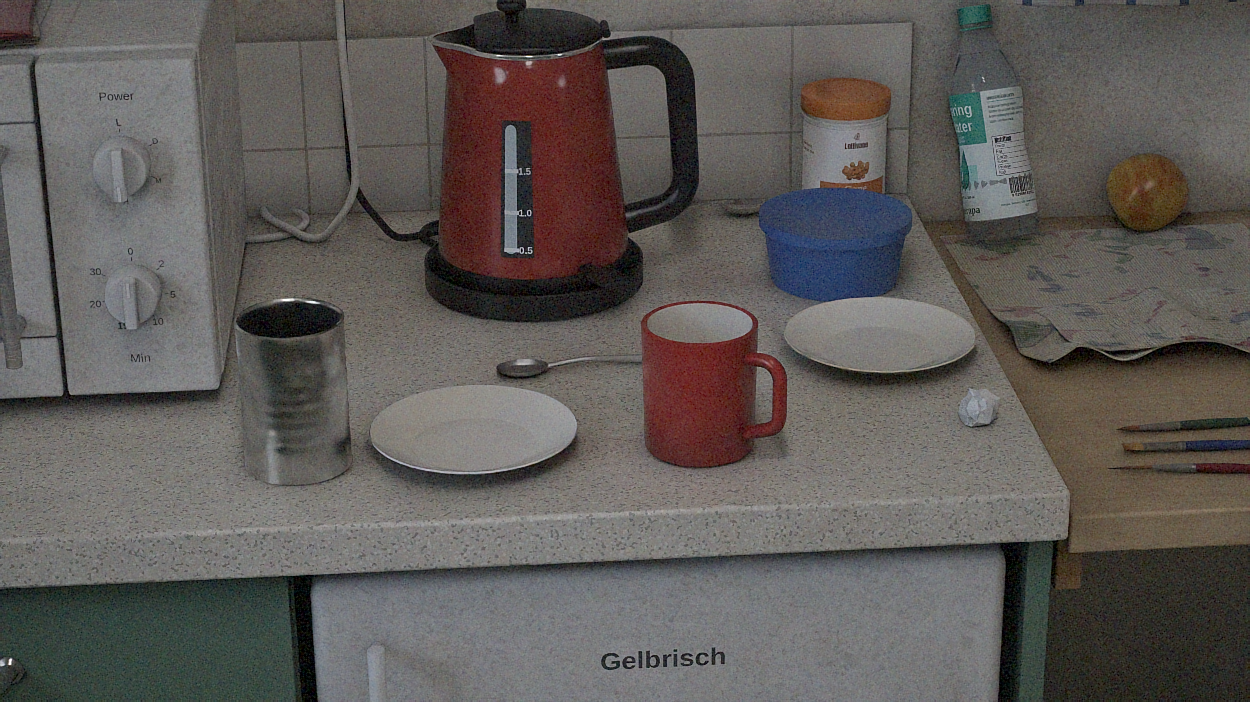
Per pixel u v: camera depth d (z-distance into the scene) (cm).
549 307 199.4
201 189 178.5
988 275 216.3
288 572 168.6
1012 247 222.6
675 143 203.6
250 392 171.5
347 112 210.1
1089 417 189.6
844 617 176.4
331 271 210.6
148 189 178.1
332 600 172.6
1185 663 250.6
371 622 173.5
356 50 218.0
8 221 178.1
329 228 214.3
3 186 177.1
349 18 217.7
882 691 179.1
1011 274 216.7
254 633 173.0
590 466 175.6
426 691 176.0
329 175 222.2
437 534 168.4
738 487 172.4
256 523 167.9
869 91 216.5
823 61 221.9
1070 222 228.8
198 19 183.4
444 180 202.4
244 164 221.2
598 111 198.7
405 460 173.8
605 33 198.9
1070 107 226.5
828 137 214.8
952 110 220.7
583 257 200.3
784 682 178.1
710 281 207.8
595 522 169.1
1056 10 222.8
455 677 175.7
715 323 178.5
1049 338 201.7
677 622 175.5
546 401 182.0
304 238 215.8
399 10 217.8
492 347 195.3
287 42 217.2
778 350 194.3
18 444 179.7
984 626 177.7
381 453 173.9
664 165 224.5
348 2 217.2
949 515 171.1
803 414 183.3
